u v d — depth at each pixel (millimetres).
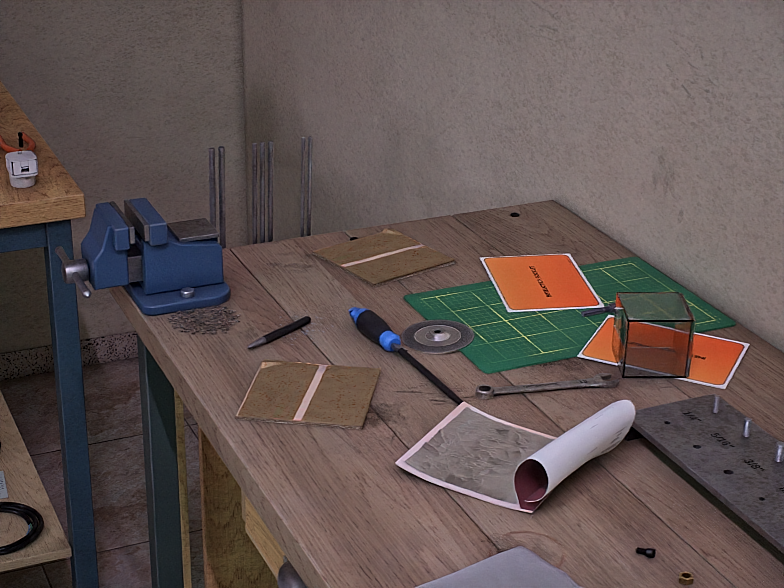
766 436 1627
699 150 1985
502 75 2456
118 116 3594
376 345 1882
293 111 3394
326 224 3312
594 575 1440
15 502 2798
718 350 1876
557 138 2323
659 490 1581
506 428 1684
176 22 3564
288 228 3550
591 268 2106
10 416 3109
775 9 1798
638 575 1441
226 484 2317
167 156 3683
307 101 3302
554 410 1736
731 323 1949
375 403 1745
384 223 3009
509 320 1948
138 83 3583
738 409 1745
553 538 1496
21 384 3710
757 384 1802
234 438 1667
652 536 1502
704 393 1779
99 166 3622
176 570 2265
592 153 2235
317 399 1740
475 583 1395
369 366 1830
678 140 2026
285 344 1881
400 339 1899
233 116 3713
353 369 1808
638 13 2066
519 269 2095
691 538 1500
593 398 1764
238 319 1945
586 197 2270
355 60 3016
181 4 3553
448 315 1959
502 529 1510
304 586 1591
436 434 1653
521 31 2375
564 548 1481
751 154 1884
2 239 2407
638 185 2133
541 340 1896
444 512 1537
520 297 2009
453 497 1565
